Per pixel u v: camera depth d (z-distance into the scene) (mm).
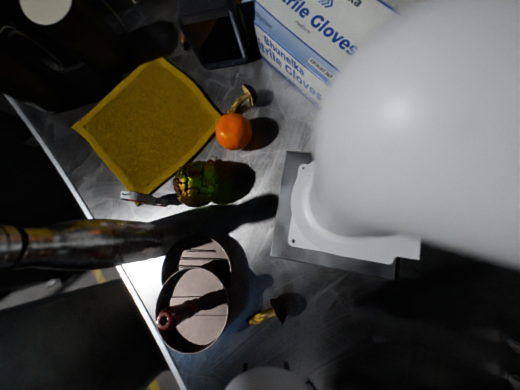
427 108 50
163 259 345
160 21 442
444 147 51
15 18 504
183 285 330
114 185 407
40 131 455
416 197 61
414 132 53
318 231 245
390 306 296
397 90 53
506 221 56
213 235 357
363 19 294
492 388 270
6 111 842
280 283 326
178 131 394
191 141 386
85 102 447
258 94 380
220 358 326
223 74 399
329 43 298
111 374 832
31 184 1124
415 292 294
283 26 315
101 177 414
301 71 316
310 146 349
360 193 73
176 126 396
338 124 67
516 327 273
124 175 400
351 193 77
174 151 389
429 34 51
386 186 64
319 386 298
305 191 254
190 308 287
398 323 292
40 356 709
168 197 382
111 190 406
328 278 315
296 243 317
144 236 324
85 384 760
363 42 66
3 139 898
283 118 365
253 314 327
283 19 317
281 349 313
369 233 123
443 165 53
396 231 83
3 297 1566
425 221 66
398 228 78
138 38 446
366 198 73
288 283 324
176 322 252
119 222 298
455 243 71
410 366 284
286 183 338
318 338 306
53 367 719
